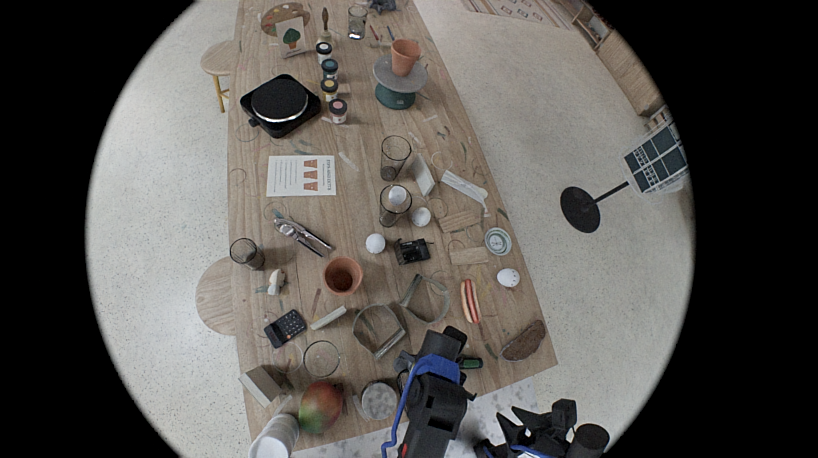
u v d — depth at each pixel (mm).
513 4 2983
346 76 1009
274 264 731
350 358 685
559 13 3226
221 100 1624
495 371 735
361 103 974
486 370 732
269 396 535
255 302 689
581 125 2349
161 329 1240
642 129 2604
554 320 1636
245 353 644
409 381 392
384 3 1198
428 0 2632
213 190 1536
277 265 731
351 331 708
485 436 731
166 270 1341
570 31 3066
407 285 776
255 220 762
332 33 1088
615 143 2375
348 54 1055
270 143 854
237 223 750
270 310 690
